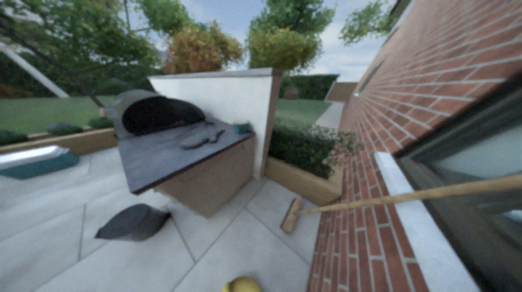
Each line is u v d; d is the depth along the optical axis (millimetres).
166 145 566
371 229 419
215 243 723
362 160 778
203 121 947
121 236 583
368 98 1658
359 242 435
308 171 990
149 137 642
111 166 1344
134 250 682
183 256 665
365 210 498
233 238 750
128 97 713
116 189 1062
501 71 319
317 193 890
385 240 353
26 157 1073
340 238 546
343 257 466
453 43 579
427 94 546
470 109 342
